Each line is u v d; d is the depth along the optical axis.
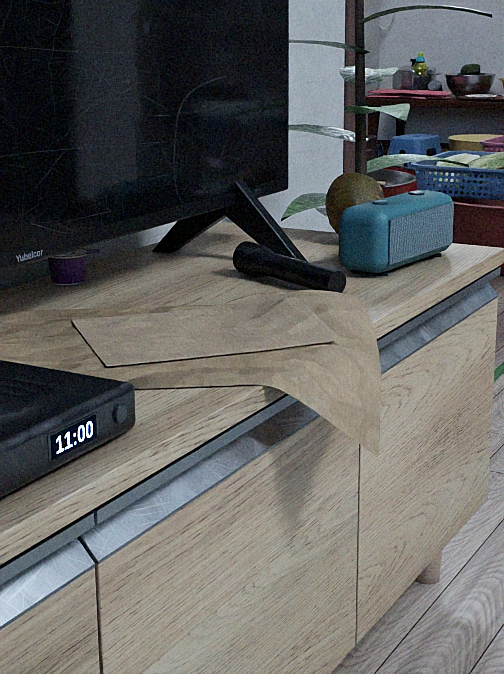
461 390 1.312
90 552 0.725
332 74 1.960
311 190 1.946
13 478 0.673
